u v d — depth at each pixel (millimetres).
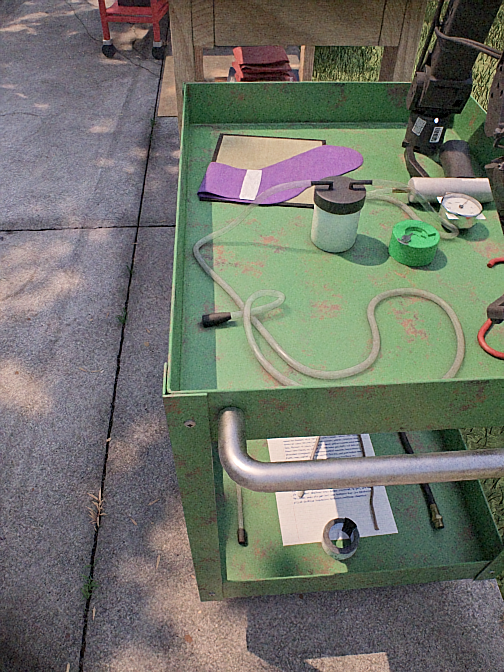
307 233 674
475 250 657
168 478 1074
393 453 966
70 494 1045
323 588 787
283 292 596
